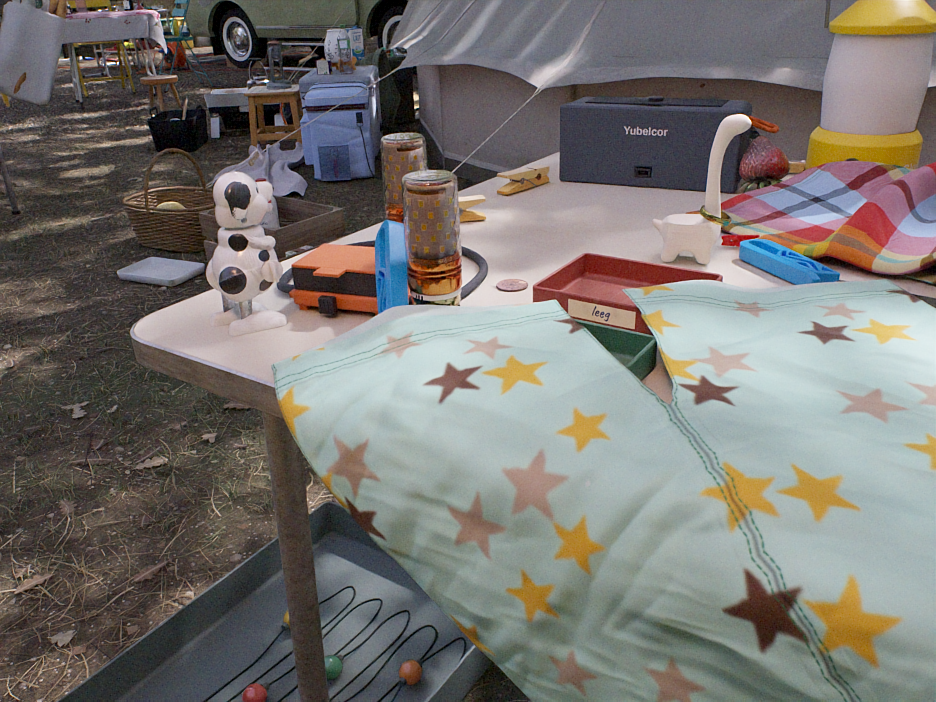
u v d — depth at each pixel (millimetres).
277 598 1242
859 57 601
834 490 279
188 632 1155
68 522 1447
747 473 285
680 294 424
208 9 9067
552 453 313
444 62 3473
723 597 274
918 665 238
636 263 485
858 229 505
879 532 262
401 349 384
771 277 495
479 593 338
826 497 276
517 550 319
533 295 455
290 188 3688
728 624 276
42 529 1439
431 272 410
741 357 368
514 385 344
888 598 244
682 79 2786
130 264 2806
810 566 258
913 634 239
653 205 656
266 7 8568
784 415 321
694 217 528
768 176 659
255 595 1250
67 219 3334
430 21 4423
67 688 1109
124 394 1901
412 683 1061
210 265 443
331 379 378
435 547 343
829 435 304
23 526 1449
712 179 502
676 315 404
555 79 2854
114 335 2235
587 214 639
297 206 2819
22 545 1399
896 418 315
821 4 2635
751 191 631
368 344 393
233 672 1112
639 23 2886
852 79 608
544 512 307
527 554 316
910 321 395
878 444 299
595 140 712
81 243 3062
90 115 6203
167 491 1531
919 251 495
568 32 3039
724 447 298
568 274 488
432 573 351
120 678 1069
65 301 2493
